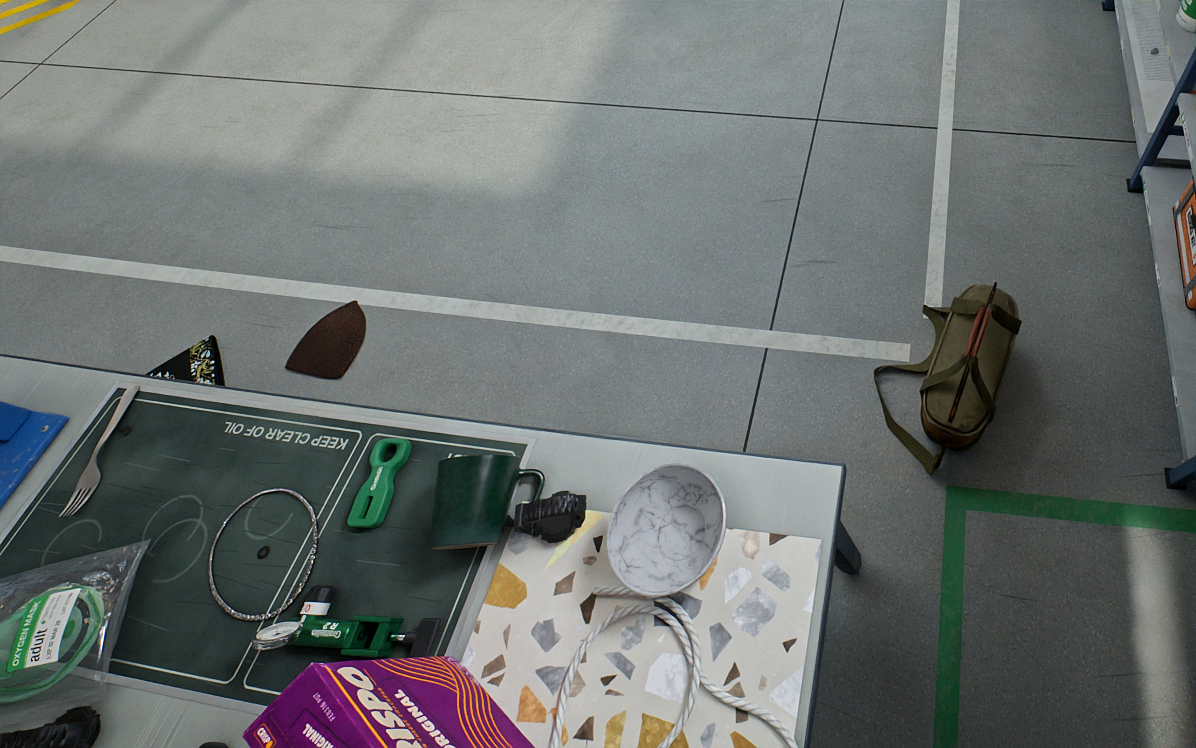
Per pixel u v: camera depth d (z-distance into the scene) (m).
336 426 0.845
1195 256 1.680
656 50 2.542
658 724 0.660
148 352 1.825
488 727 0.615
